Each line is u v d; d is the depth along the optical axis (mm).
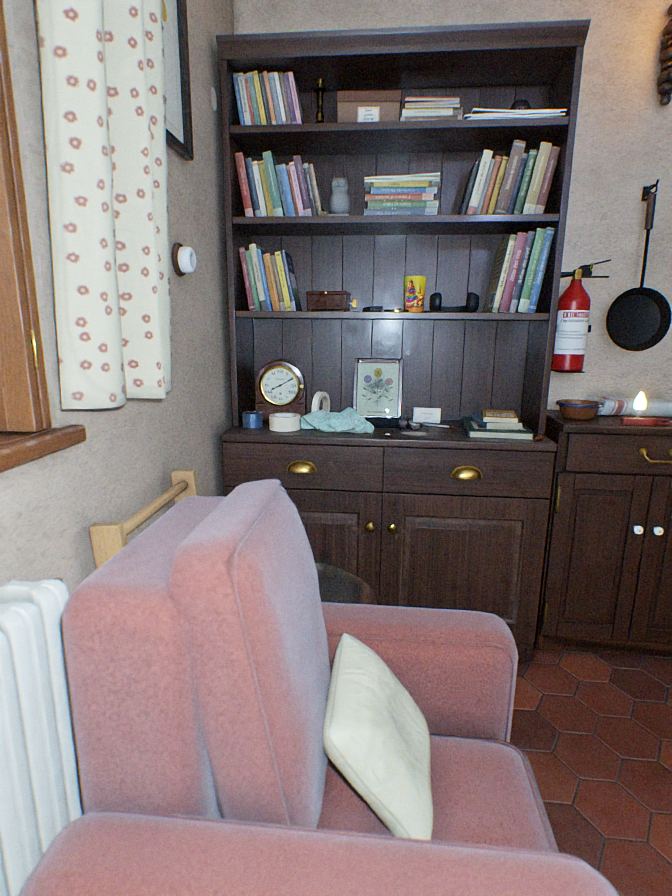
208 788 645
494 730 970
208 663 584
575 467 1713
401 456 1683
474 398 1988
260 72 1673
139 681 569
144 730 583
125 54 800
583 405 1716
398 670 952
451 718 968
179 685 578
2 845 620
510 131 1609
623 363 1919
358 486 1720
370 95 1621
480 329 1929
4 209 748
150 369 913
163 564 637
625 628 1822
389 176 1692
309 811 666
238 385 1837
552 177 1637
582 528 1759
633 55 1702
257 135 1664
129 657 563
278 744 626
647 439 1671
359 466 1704
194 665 587
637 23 1682
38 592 689
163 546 689
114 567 628
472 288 1900
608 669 1794
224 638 575
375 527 1746
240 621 583
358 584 1441
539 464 1645
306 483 1735
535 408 1796
